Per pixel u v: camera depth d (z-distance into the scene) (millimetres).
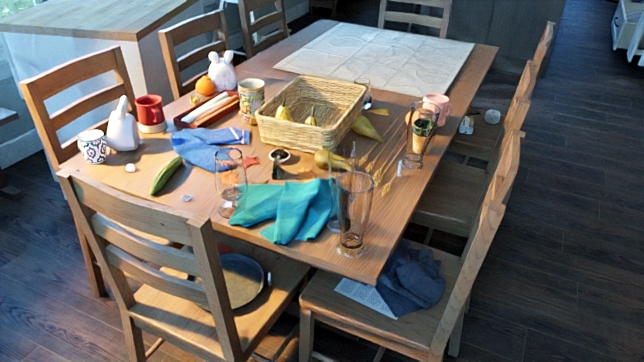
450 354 1817
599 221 2525
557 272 2203
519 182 2814
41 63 2131
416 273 1457
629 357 1832
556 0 3858
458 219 1776
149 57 2124
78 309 1956
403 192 1382
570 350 1852
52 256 2206
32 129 2913
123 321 1423
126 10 2265
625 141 3264
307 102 1853
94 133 1475
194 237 973
